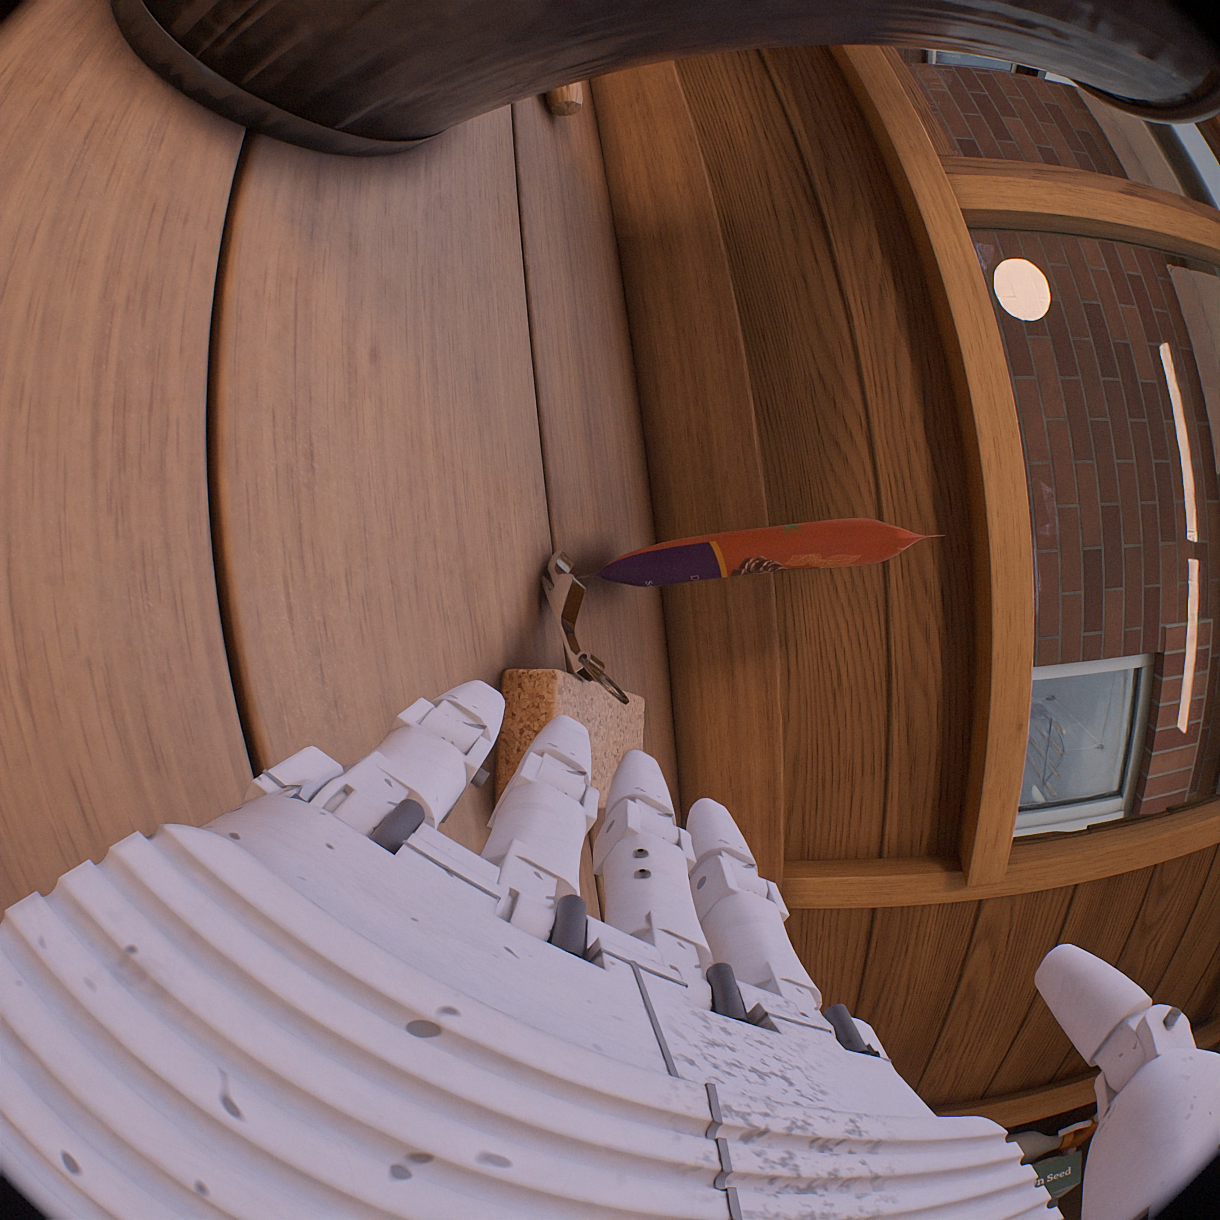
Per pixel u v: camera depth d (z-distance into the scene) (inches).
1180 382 34.98
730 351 16.71
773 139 16.49
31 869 2.58
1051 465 44.64
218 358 5.08
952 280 13.25
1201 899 11.86
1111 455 41.24
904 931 18.55
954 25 3.02
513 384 10.96
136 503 4.19
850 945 19.51
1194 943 11.66
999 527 13.94
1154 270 33.13
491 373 10.24
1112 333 38.40
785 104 15.91
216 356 5.08
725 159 17.38
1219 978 9.88
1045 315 41.85
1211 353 31.38
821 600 18.72
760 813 18.26
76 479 3.52
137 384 4.07
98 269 3.30
